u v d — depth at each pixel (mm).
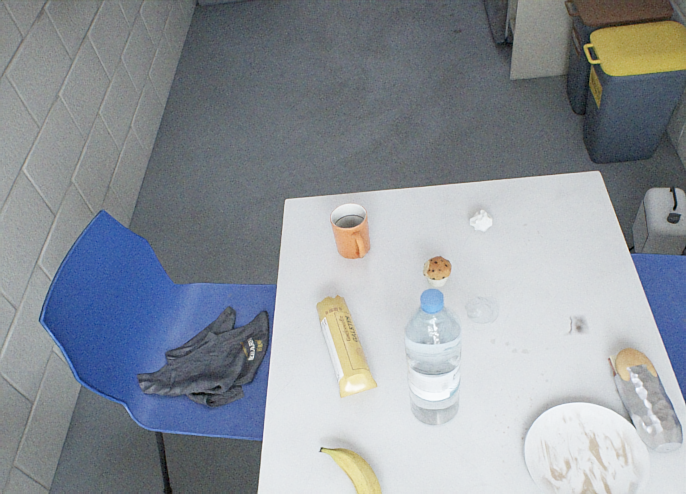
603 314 1175
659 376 1085
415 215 1387
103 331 1419
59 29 2130
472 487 1001
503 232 1328
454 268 1282
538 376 1110
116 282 1465
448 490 1002
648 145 2414
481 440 1048
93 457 1937
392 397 1115
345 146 2731
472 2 3358
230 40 3385
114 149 2475
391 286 1271
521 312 1198
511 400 1087
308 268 1325
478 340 1169
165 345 1582
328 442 1075
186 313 1639
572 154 2545
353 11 3434
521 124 2695
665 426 971
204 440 1932
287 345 1209
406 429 1075
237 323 1612
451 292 1245
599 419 1036
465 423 1070
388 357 1168
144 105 2804
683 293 1518
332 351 1129
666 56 2112
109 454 1937
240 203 2578
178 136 2905
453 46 3119
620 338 1139
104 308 1427
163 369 1536
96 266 1402
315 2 3541
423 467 1030
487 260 1286
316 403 1124
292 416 1114
